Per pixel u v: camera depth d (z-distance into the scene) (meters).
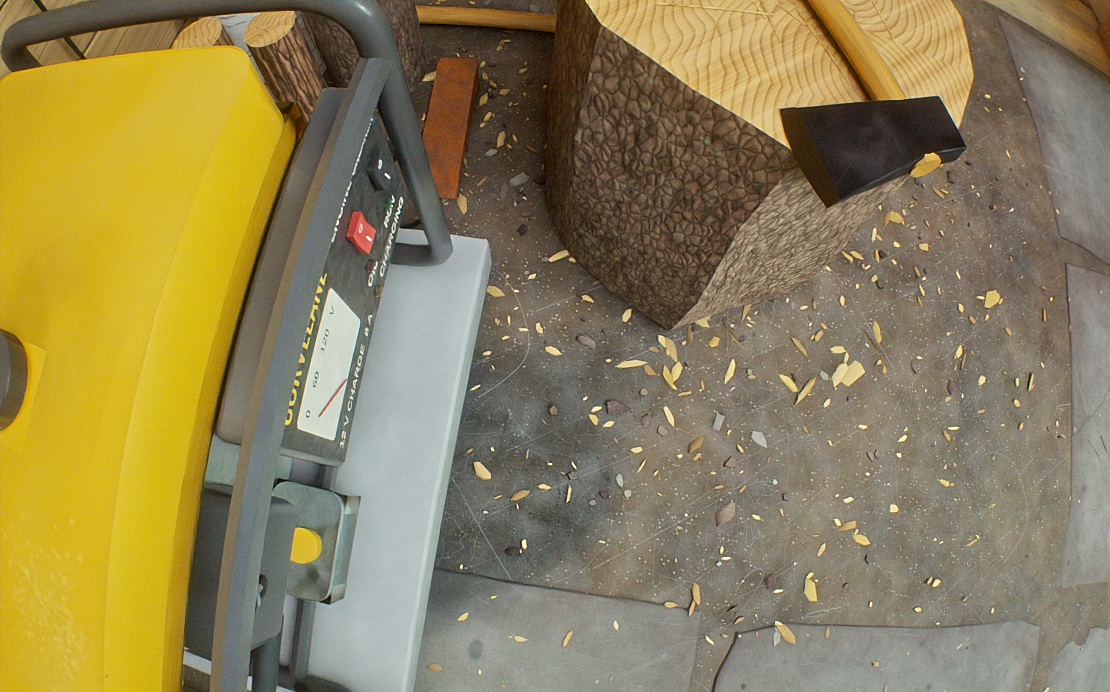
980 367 0.763
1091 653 0.649
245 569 0.270
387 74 0.343
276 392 0.291
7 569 0.218
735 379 0.755
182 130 0.273
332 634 0.611
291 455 0.353
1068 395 0.756
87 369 0.243
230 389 0.314
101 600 0.218
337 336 0.398
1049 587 0.683
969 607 0.683
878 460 0.732
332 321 0.384
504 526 0.714
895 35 0.389
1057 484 0.722
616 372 0.755
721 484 0.726
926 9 0.401
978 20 0.942
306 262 0.306
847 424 0.743
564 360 0.758
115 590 0.225
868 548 0.706
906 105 0.341
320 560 0.542
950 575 0.695
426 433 0.664
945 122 0.338
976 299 0.789
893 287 0.788
